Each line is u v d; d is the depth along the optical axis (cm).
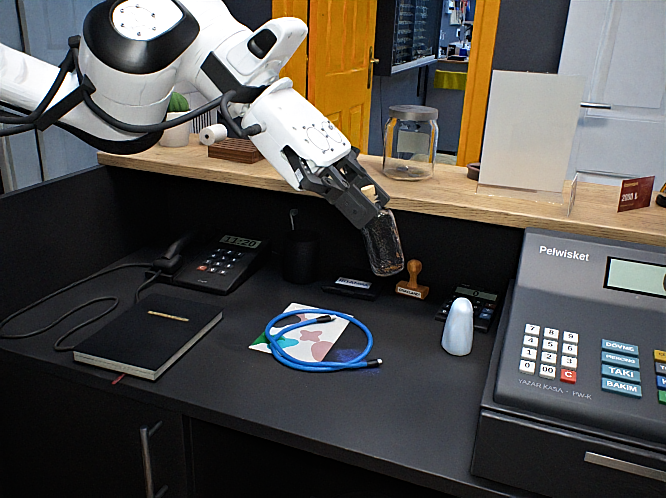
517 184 106.4
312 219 131.0
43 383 97.1
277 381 90.1
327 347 99.6
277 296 116.5
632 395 67.0
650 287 81.1
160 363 89.1
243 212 136.8
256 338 101.5
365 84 337.6
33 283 108.2
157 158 117.9
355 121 334.5
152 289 117.1
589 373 70.5
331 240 131.2
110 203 124.1
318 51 273.6
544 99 97.6
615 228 90.2
